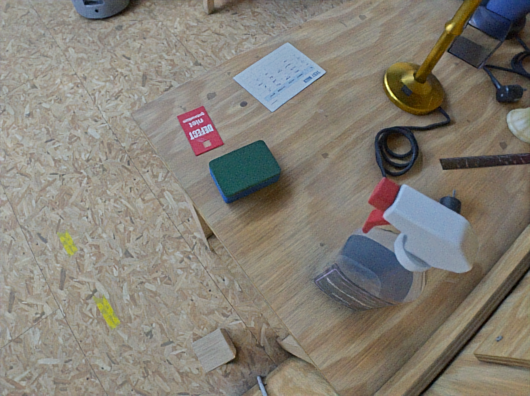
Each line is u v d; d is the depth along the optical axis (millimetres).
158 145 532
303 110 570
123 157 1499
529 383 262
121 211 1404
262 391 908
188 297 1289
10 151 1486
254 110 565
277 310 448
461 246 202
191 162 523
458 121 584
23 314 1223
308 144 546
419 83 568
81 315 1237
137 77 1675
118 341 1211
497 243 498
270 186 515
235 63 603
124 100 1617
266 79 591
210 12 1866
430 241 214
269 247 480
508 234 505
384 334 441
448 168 542
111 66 1698
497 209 520
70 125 1552
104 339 1211
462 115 590
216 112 560
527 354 274
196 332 1242
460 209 484
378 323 446
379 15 680
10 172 1445
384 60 628
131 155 1504
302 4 1949
